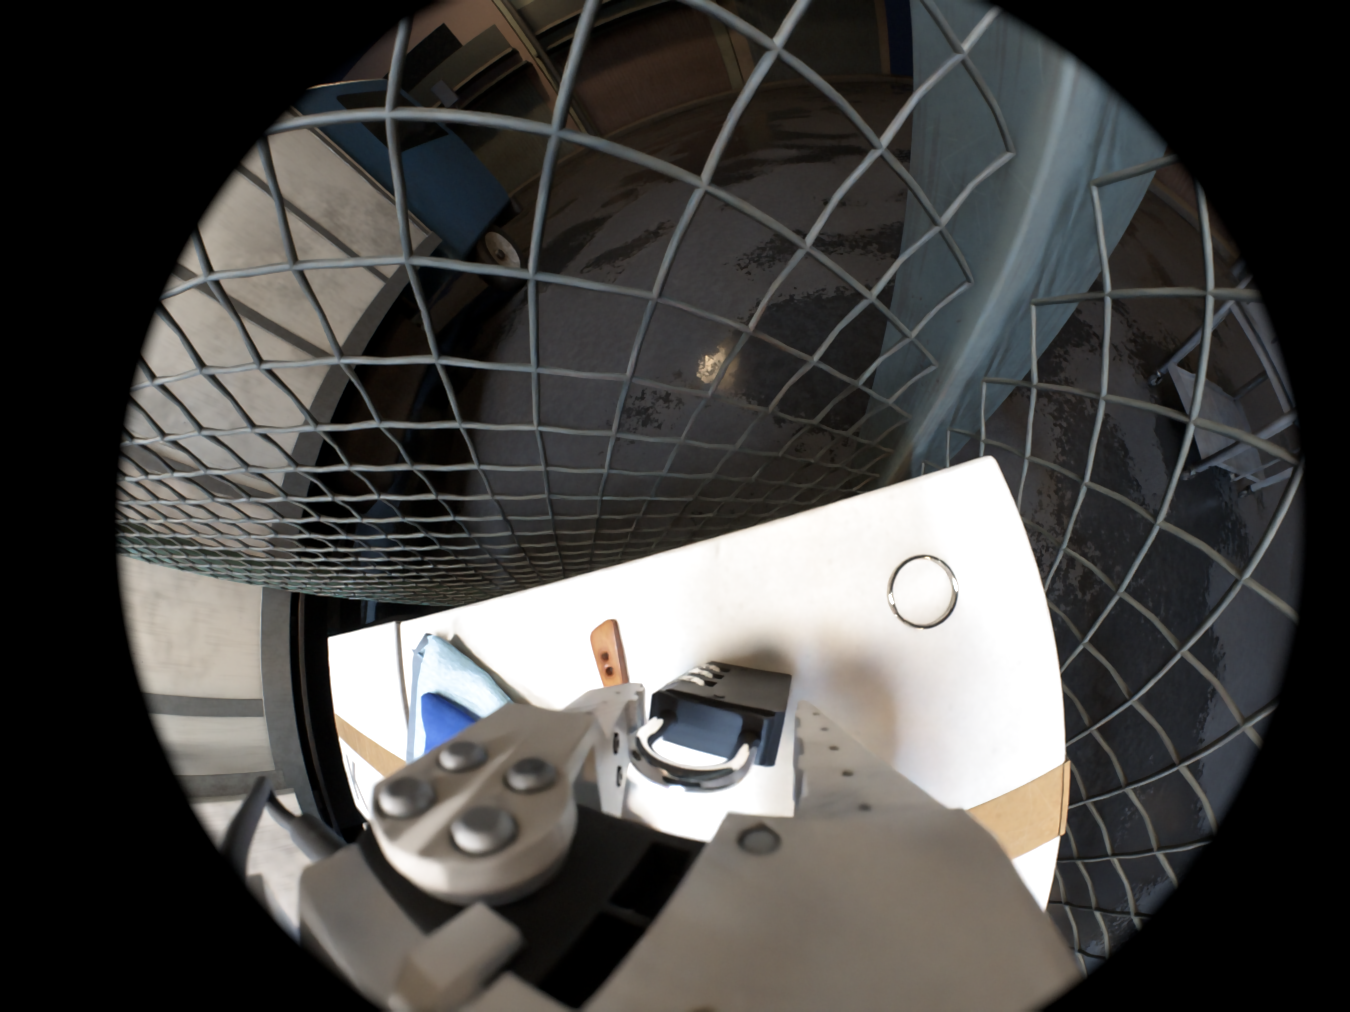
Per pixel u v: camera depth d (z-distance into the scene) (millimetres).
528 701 143
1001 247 80
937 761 84
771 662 115
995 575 96
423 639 167
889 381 281
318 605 589
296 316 315
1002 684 84
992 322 122
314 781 244
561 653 144
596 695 78
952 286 130
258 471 77
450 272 1073
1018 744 73
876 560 113
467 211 1040
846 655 108
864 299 122
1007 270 86
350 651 254
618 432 193
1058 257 68
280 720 205
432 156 650
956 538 104
